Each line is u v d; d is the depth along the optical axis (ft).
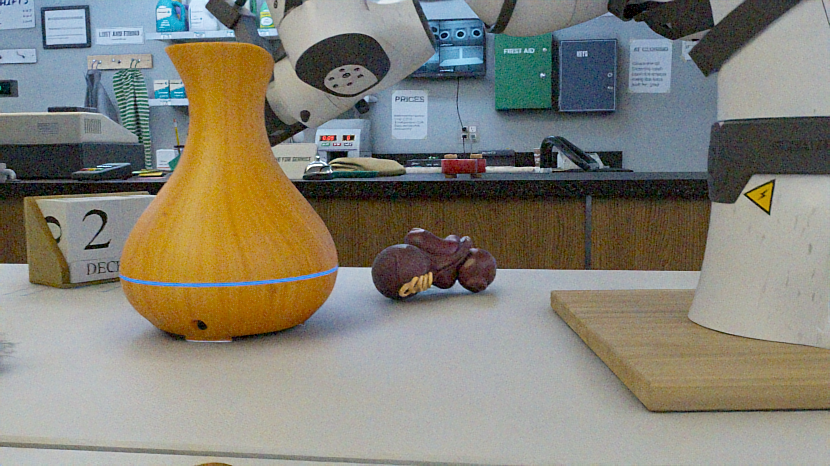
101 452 1.241
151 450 1.279
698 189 6.320
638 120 14.333
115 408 1.453
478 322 2.161
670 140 14.286
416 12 2.788
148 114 15.338
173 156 14.572
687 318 1.927
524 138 14.653
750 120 1.726
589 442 1.259
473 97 14.715
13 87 8.266
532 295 2.562
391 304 2.433
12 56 15.888
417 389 1.552
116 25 15.572
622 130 14.389
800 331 1.652
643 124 14.327
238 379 1.634
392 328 2.097
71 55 15.765
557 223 6.618
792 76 1.666
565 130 14.534
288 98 2.951
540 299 2.490
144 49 15.537
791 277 1.668
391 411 1.421
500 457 1.207
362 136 14.024
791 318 1.663
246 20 3.095
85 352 1.873
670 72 14.169
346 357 1.802
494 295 2.569
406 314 2.279
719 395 1.392
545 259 6.661
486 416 1.389
